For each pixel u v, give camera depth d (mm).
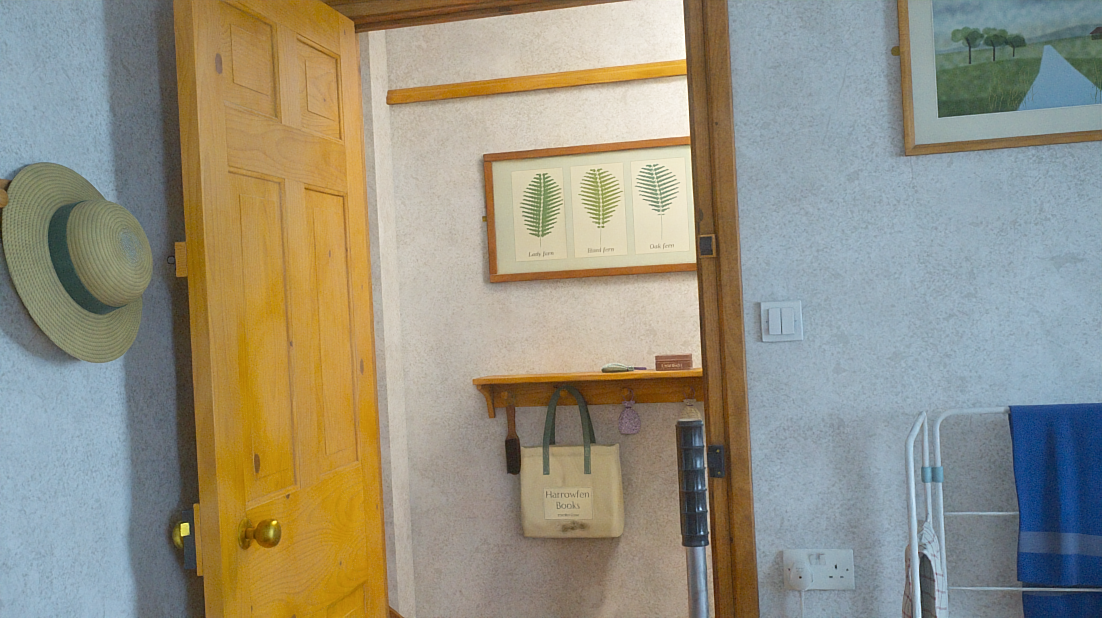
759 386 2675
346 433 2732
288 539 2392
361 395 2830
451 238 4285
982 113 2539
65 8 2095
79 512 2064
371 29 2960
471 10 2874
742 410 2664
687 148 4053
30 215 1913
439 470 4311
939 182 2570
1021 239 2530
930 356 2580
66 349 1922
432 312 4308
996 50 2530
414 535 4339
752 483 2674
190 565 2127
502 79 4217
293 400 2459
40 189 1958
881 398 2608
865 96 2607
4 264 1919
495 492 4257
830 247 2631
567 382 4164
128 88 2260
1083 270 2499
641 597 4127
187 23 2116
